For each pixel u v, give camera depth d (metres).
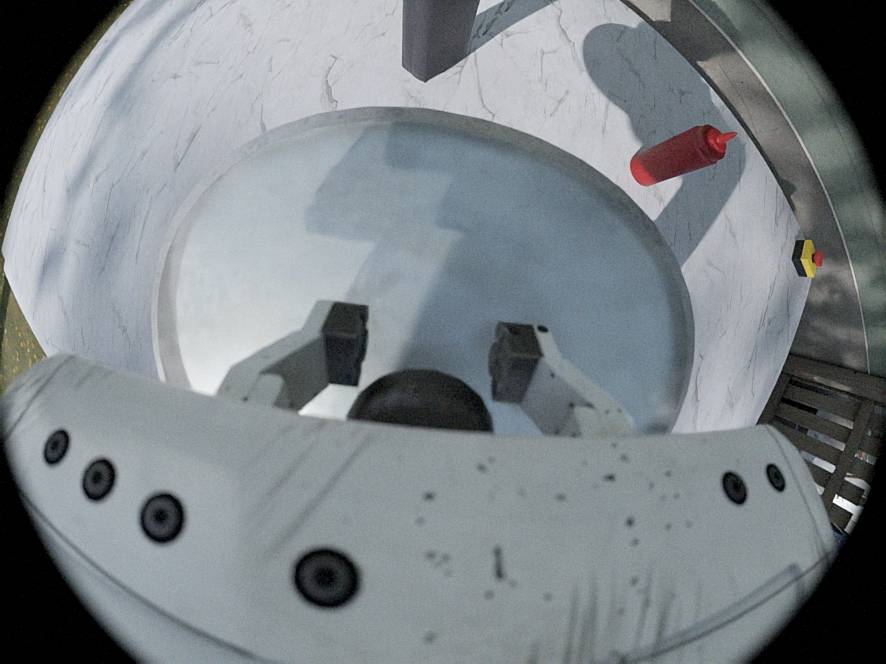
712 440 0.054
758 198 0.493
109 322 0.393
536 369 0.085
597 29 0.418
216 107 0.377
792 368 1.243
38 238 0.338
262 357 0.068
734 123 0.467
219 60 0.362
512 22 0.406
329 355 0.083
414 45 0.328
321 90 0.395
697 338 0.505
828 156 0.418
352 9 0.377
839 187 0.445
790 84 0.374
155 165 0.374
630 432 0.064
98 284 0.382
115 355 0.401
